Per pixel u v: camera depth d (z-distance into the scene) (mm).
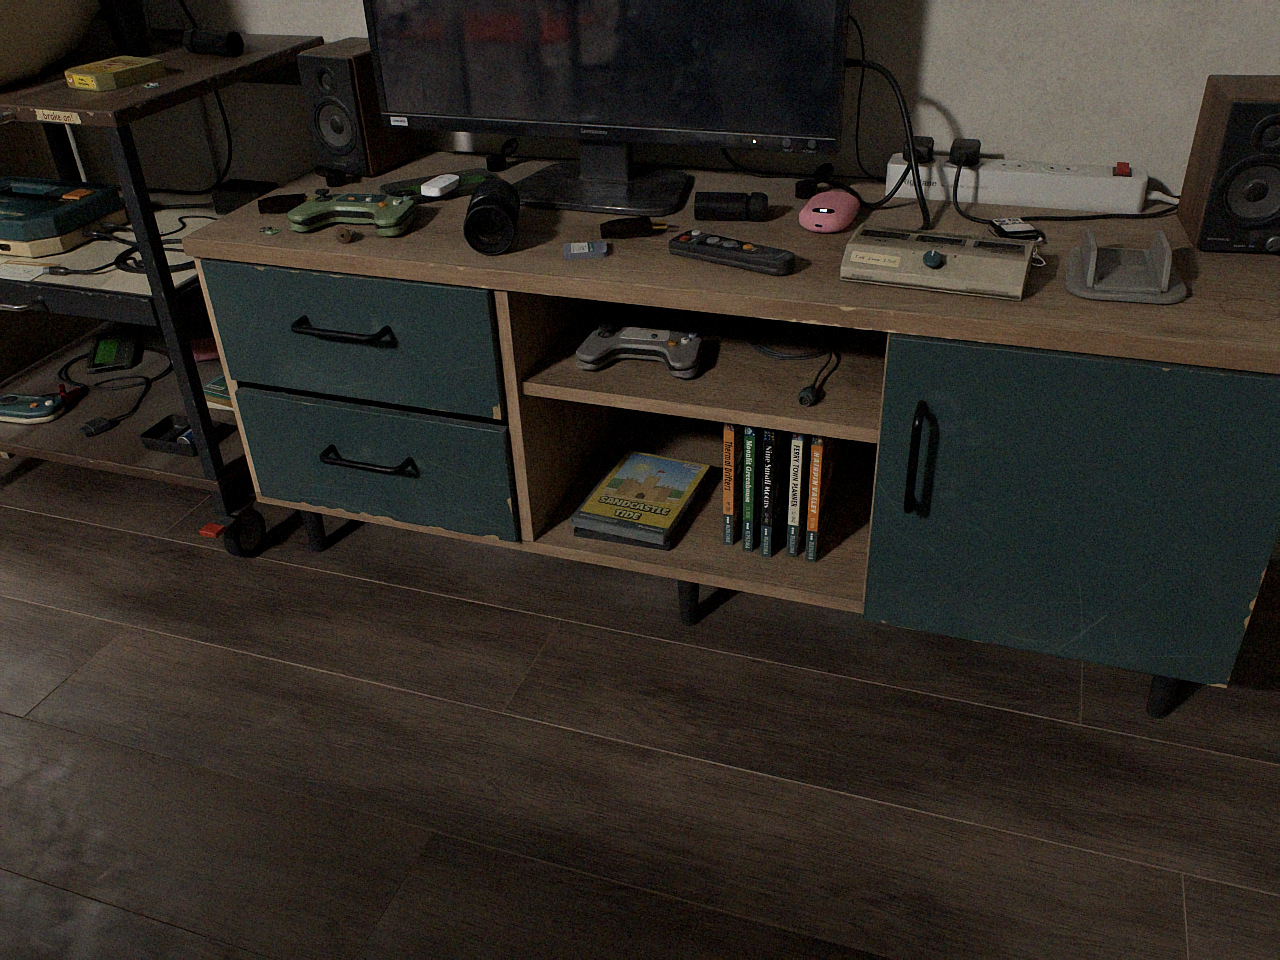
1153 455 1121
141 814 1284
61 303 1519
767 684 1429
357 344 1402
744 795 1276
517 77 1445
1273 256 1225
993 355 1123
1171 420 1096
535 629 1538
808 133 1356
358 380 1433
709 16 1324
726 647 1492
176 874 1211
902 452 1215
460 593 1613
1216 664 1221
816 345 1432
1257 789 1256
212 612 1597
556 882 1184
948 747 1326
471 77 1467
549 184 1500
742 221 1383
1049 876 1168
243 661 1505
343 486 1544
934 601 1303
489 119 1486
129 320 1492
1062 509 1186
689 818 1250
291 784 1315
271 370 1475
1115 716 1359
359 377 1430
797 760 1317
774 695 1412
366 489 1532
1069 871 1172
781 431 1382
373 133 1571
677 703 1406
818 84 1322
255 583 1652
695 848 1215
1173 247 1258
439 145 1732
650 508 1502
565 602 1587
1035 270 1217
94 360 1936
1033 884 1160
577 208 1430
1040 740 1330
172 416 1733
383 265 1324
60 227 1619
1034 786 1271
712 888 1171
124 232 1705
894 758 1315
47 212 1618
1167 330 1078
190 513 1819
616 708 1402
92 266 1586
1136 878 1162
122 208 1723
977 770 1294
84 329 2107
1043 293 1163
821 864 1191
